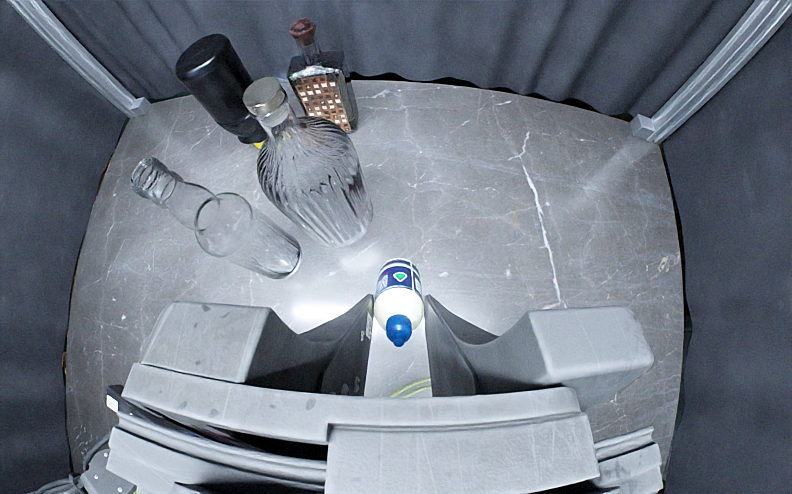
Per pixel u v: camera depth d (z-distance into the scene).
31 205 0.318
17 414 0.230
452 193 0.467
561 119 0.499
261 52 0.478
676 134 0.436
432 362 0.122
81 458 0.352
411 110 0.510
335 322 0.097
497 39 0.400
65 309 0.434
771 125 0.193
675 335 0.392
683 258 1.225
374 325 0.423
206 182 0.494
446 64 0.495
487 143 0.488
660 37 0.286
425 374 0.404
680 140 0.424
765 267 0.230
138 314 0.437
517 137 0.490
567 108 0.506
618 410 0.371
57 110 0.334
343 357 0.080
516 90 0.512
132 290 0.449
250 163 0.498
